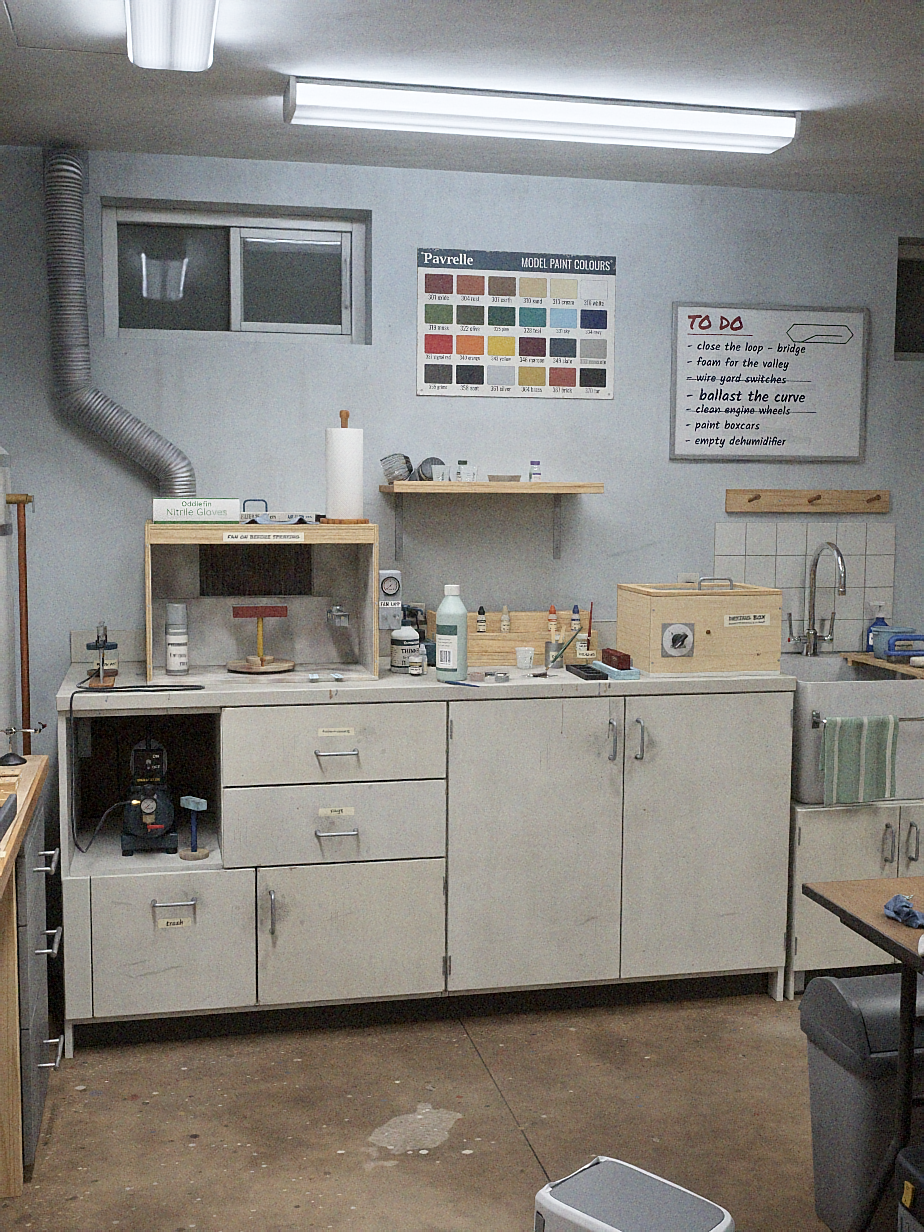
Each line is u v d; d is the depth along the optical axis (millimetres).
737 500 4239
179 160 3803
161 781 3516
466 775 3510
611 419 4144
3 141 3660
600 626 4178
